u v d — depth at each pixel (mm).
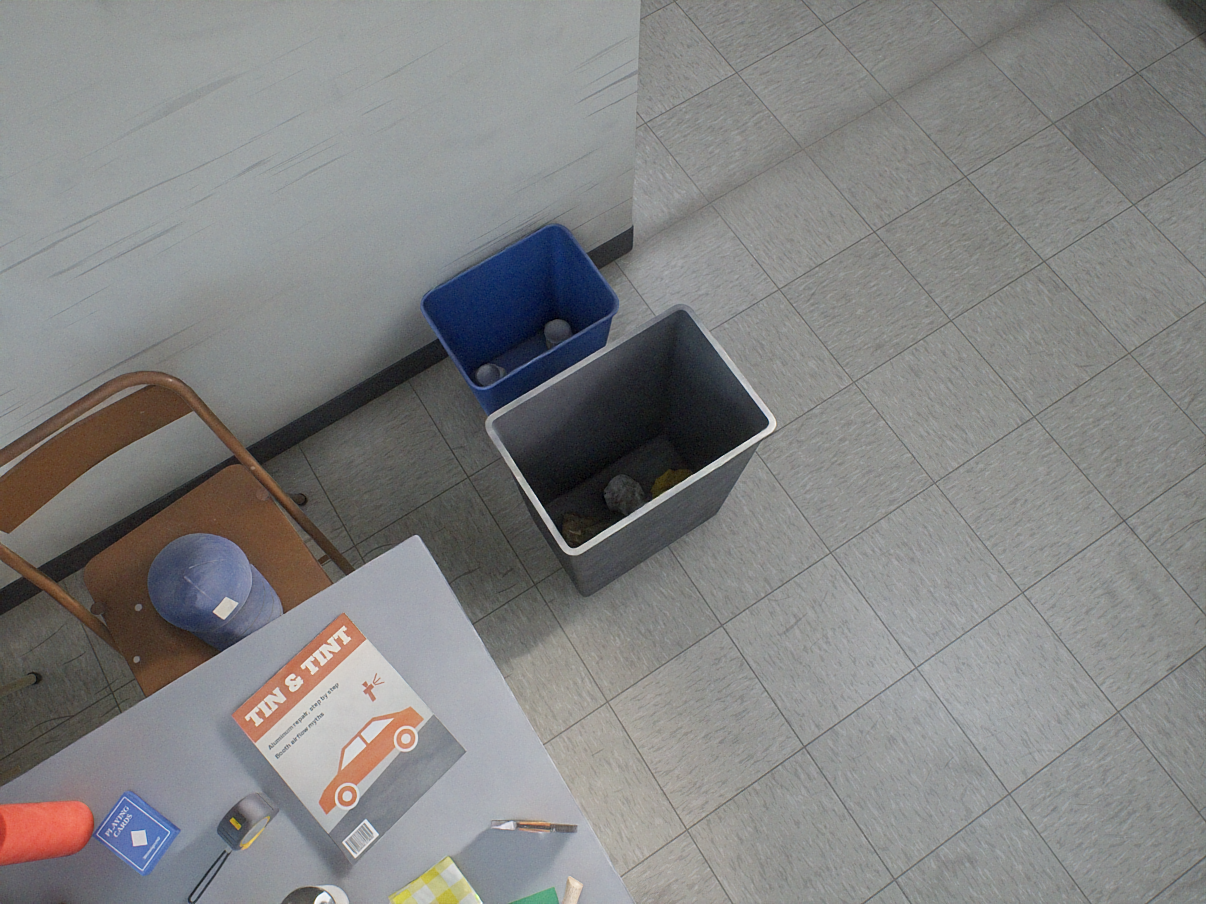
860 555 2098
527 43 1543
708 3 2637
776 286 2330
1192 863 1872
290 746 1276
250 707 1295
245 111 1332
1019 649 2020
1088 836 1893
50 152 1210
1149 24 2573
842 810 1921
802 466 2171
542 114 1721
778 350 2272
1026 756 1947
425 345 2190
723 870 1890
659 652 2038
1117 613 2041
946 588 2068
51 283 1393
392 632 1330
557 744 1979
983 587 2067
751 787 1941
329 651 1318
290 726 1285
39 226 1296
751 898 1871
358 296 1871
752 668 2021
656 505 1548
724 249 2370
